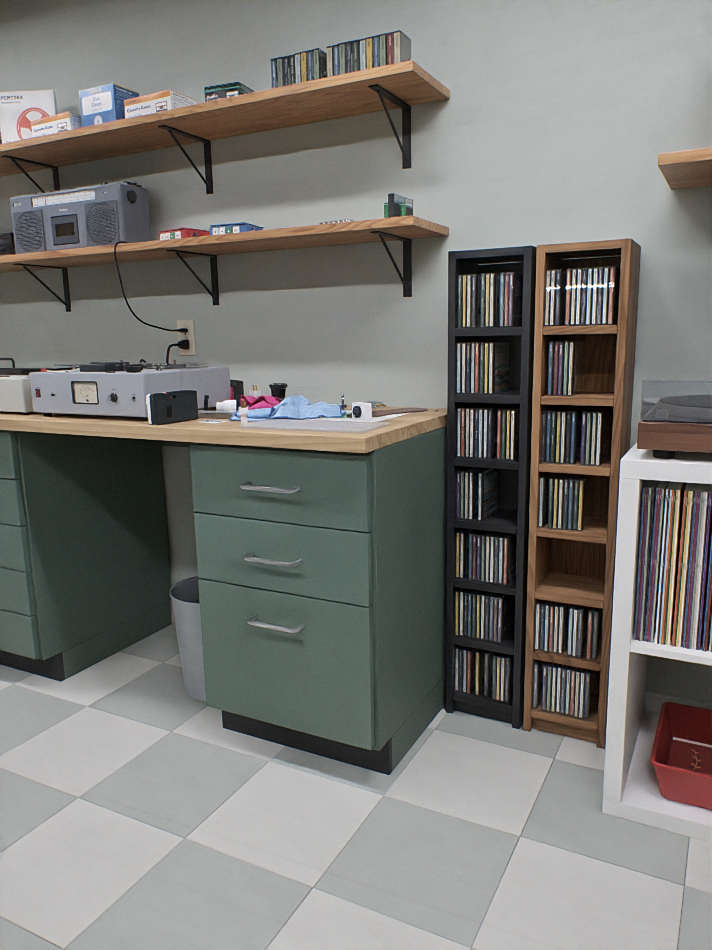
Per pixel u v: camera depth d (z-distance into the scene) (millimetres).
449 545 1864
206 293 2295
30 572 2062
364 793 1622
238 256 2216
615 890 1328
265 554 1644
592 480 1805
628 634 1445
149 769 1727
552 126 1742
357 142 1974
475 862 1405
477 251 1695
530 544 1765
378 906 1302
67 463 2137
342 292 2077
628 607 1436
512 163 1799
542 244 1802
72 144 2198
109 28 2281
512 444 1752
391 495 1579
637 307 1711
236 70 2103
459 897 1319
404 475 1633
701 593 1395
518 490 1754
